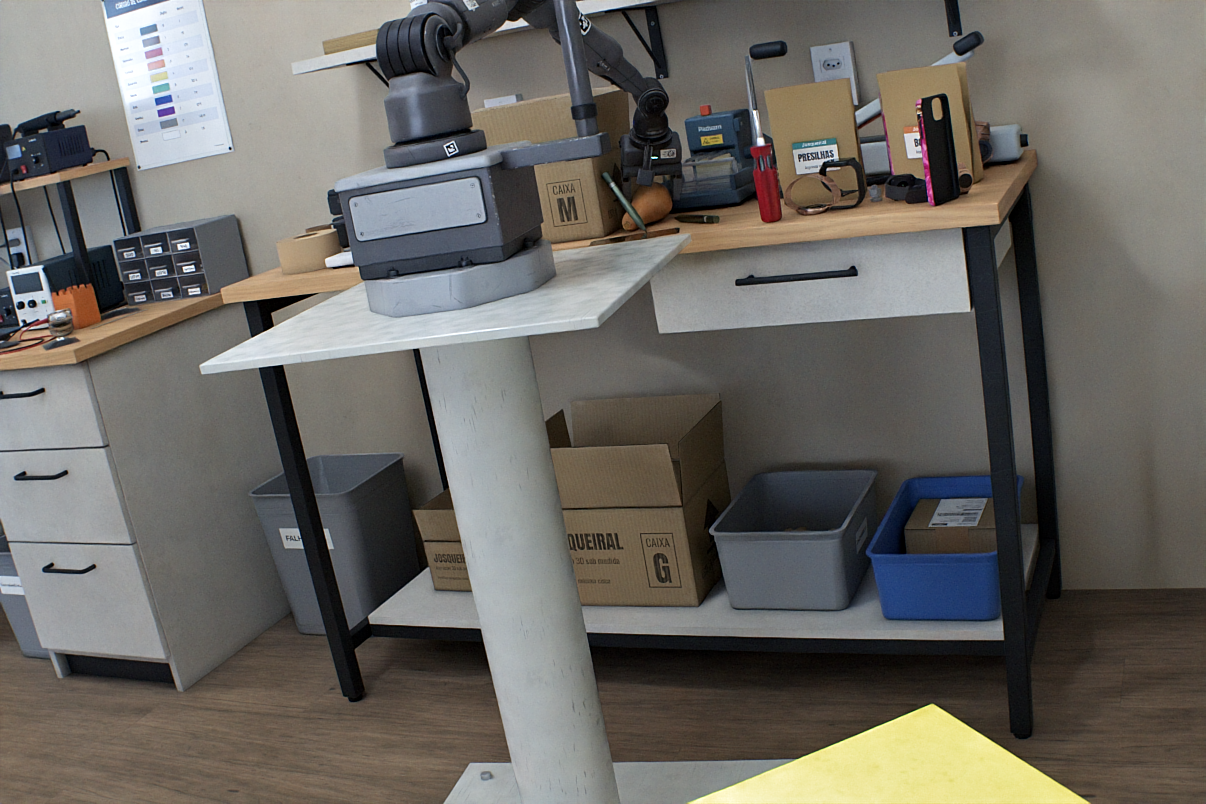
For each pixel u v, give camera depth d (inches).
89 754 100.46
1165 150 86.53
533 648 67.94
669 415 103.46
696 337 105.48
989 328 73.25
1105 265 90.70
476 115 82.08
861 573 93.95
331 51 100.58
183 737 101.10
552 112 80.33
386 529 115.27
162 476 109.01
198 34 115.60
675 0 94.22
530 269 62.55
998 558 77.28
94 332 107.14
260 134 116.44
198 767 95.80
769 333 102.84
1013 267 93.48
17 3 123.66
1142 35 84.77
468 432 64.95
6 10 124.54
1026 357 93.30
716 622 92.15
